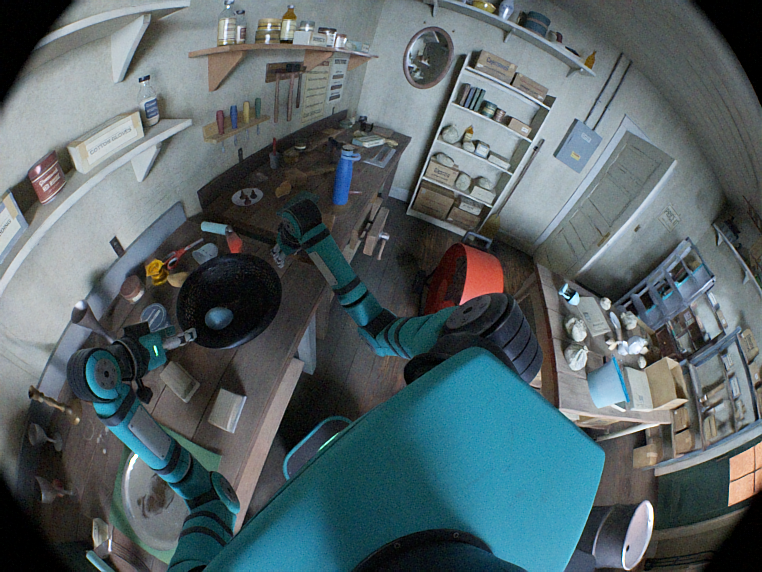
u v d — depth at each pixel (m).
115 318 0.455
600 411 0.779
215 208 0.841
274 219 0.876
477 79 1.577
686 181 1.198
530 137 1.704
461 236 2.655
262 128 0.968
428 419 0.110
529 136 1.727
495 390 0.128
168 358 0.466
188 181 0.688
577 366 0.855
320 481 0.083
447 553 0.056
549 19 0.874
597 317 1.170
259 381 0.515
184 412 0.410
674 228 1.653
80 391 0.118
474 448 0.105
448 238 2.562
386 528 0.074
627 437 1.512
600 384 0.793
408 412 0.111
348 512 0.076
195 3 0.226
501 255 2.654
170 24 0.222
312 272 0.746
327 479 0.084
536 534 0.074
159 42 0.240
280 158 1.182
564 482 0.095
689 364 1.247
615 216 1.513
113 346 0.192
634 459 1.328
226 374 0.499
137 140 0.310
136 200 0.487
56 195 0.160
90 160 0.213
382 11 1.230
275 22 0.471
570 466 0.102
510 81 1.348
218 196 0.878
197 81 0.471
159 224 0.610
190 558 0.097
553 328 1.012
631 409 0.809
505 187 2.076
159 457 0.197
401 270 2.099
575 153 1.689
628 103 1.095
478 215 2.472
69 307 0.309
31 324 0.165
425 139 2.182
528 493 0.091
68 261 0.287
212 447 0.390
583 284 2.899
